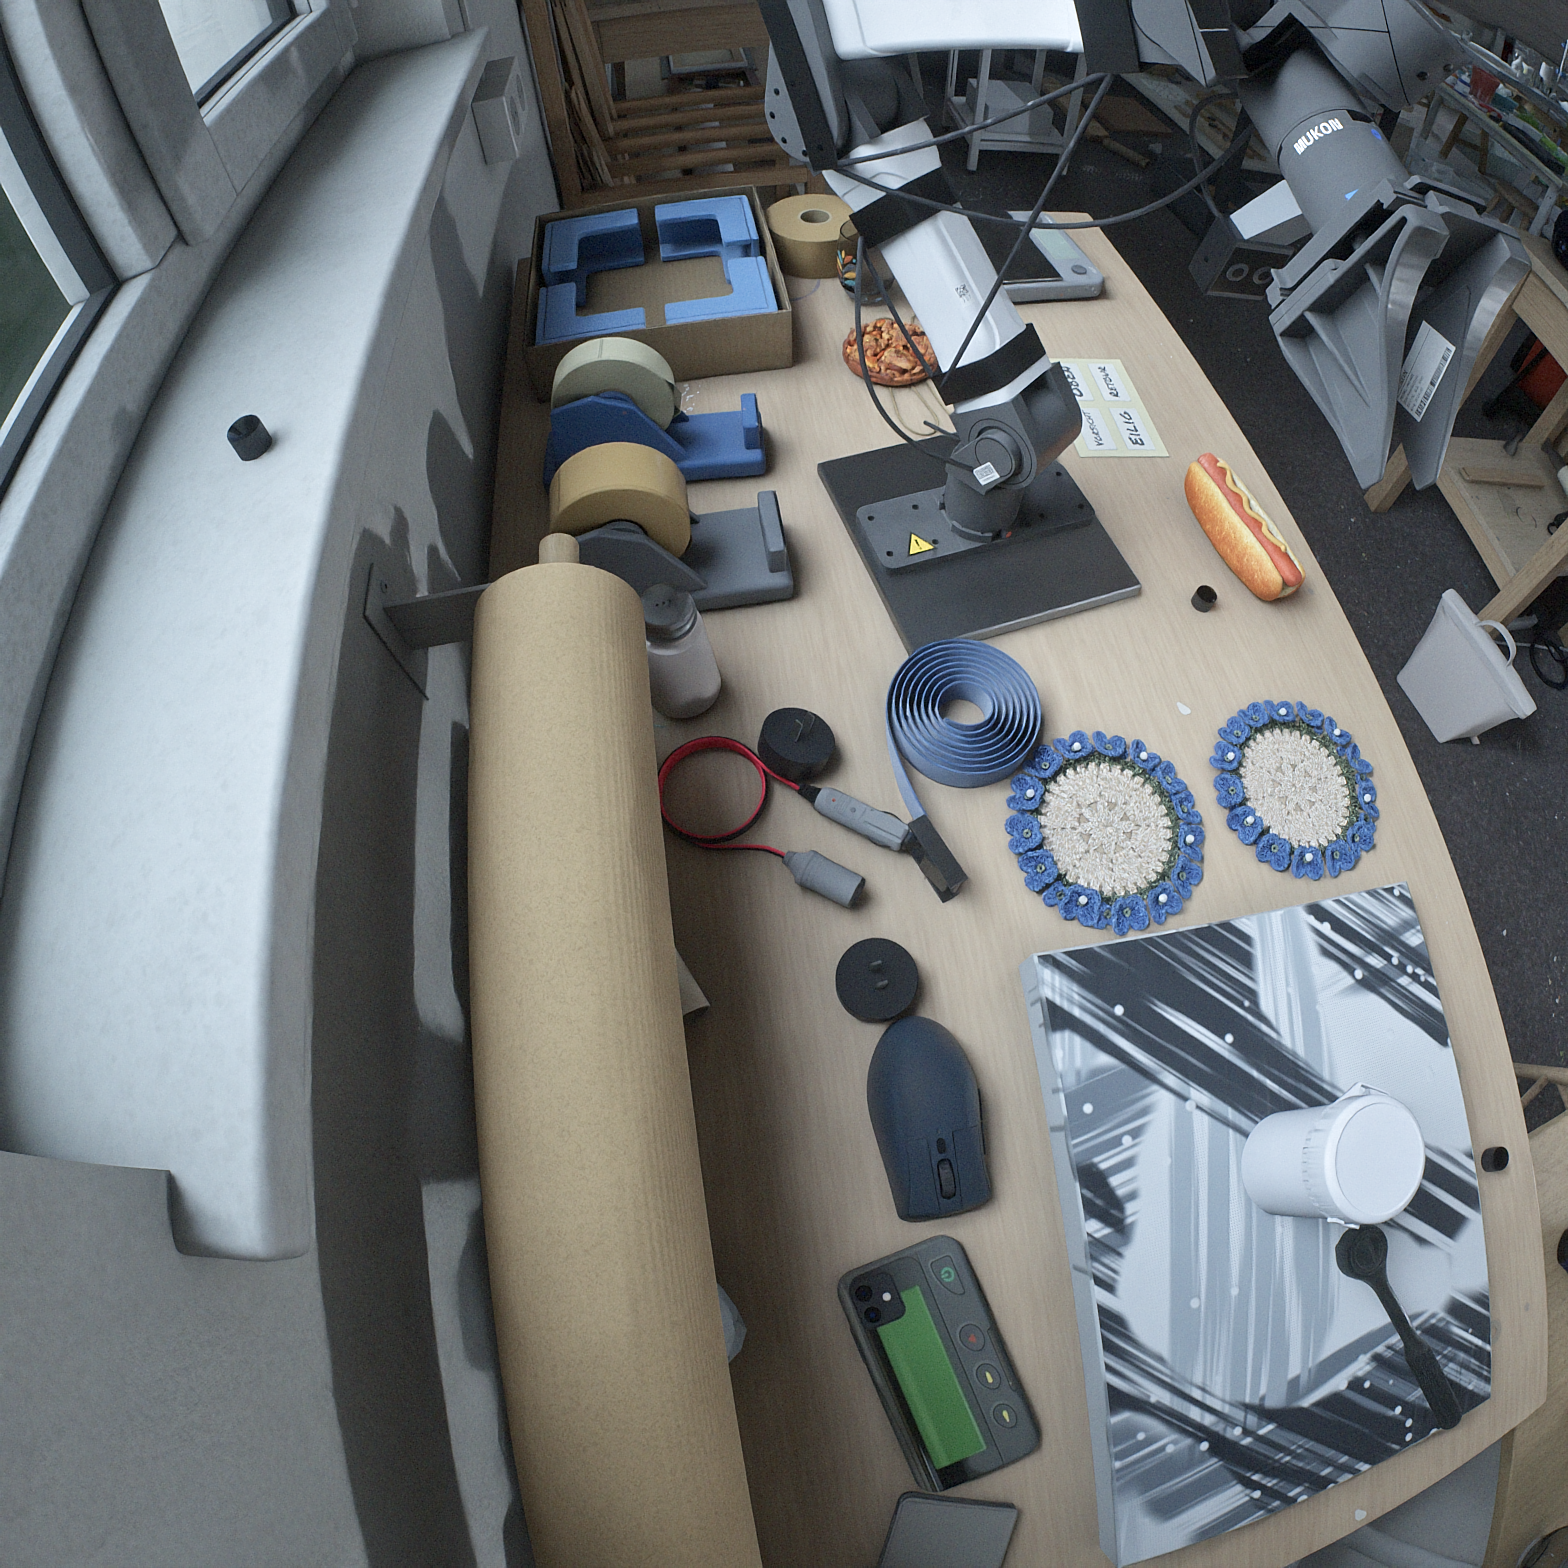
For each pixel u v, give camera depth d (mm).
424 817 507
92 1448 128
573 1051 327
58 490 303
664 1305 292
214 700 290
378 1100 375
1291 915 500
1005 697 602
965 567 658
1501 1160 431
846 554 684
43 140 259
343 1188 321
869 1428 412
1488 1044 484
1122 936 540
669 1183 320
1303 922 497
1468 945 519
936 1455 393
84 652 305
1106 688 623
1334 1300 390
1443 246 233
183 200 364
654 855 397
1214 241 351
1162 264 2323
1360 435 292
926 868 549
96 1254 168
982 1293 446
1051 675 629
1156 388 778
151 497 346
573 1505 246
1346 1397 359
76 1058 229
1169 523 696
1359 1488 351
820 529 697
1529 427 2052
